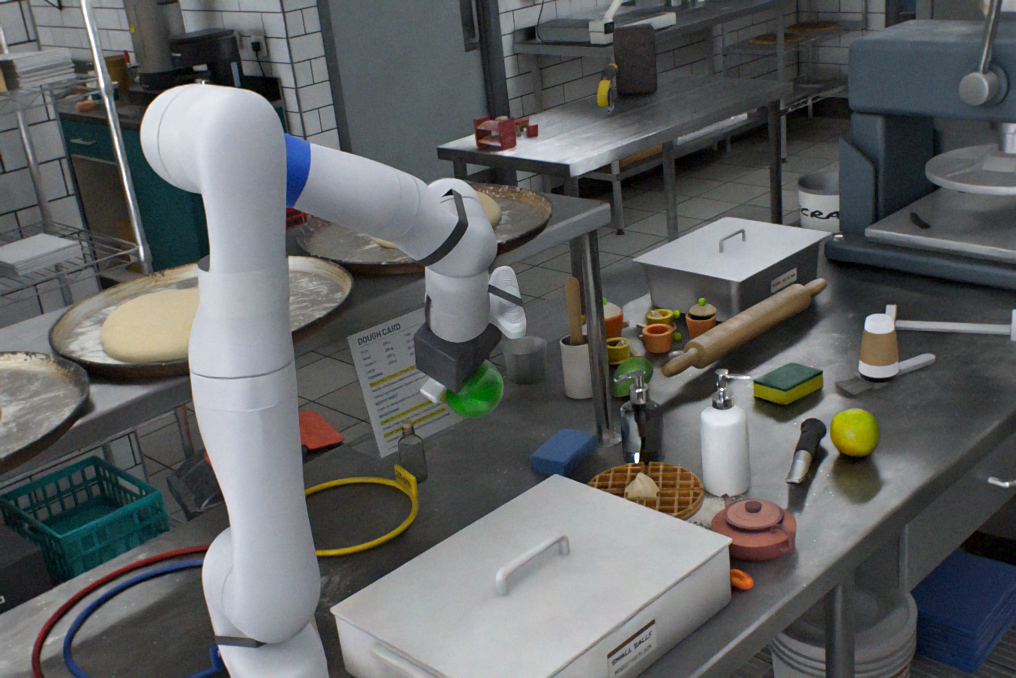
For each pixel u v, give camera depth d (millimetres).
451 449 2041
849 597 1769
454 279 1332
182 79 5048
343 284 1624
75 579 1789
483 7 5851
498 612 1439
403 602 1479
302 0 5094
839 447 1857
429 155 5848
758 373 2186
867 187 2629
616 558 1517
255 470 1096
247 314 1050
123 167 2851
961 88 2373
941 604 2404
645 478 1801
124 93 5831
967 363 2133
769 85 4436
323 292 1612
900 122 2648
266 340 1066
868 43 2549
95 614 1697
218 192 1005
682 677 1438
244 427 1080
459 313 1371
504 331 1418
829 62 7591
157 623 1660
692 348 2182
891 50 2512
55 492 3499
